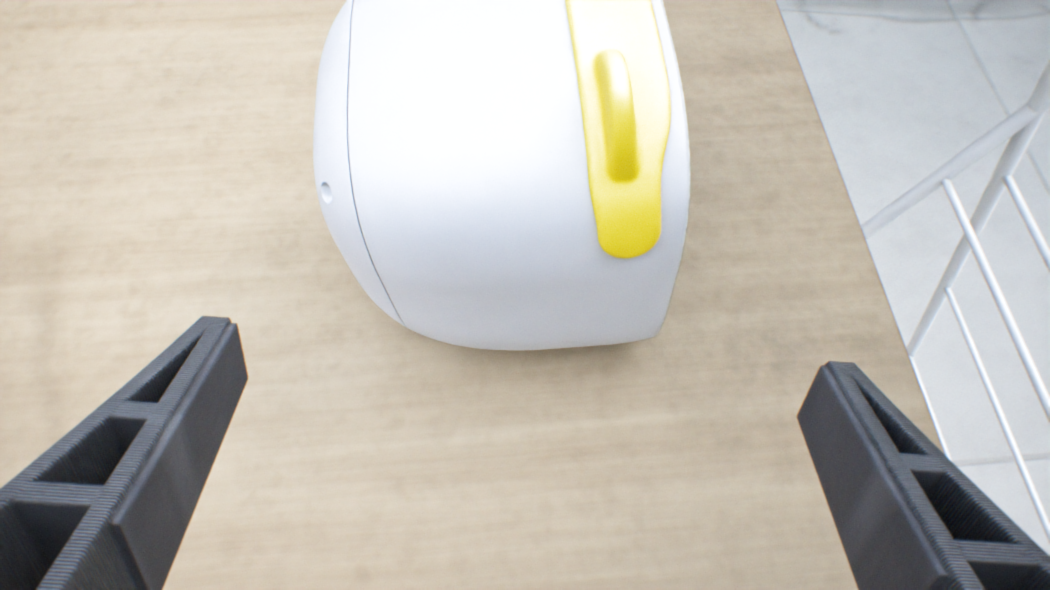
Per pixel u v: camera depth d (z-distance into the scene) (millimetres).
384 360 187
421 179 122
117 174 214
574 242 126
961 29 1486
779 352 190
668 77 119
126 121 224
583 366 187
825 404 99
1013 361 1127
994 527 78
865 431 90
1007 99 1390
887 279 1195
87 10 247
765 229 208
